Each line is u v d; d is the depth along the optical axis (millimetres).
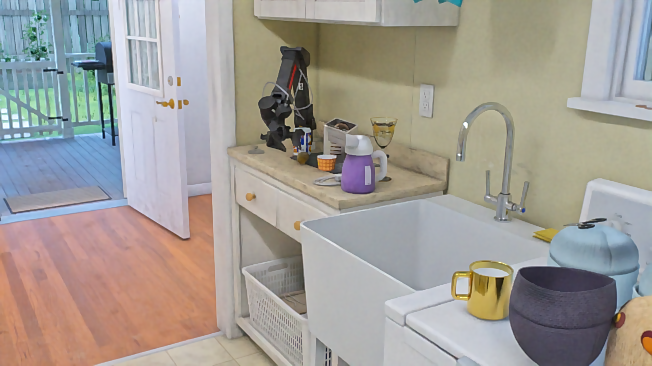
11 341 2872
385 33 2385
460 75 2081
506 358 1063
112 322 3054
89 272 3612
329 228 1911
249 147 2666
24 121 8084
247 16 2593
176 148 3972
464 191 2139
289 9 2319
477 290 1182
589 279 1097
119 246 4001
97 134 7347
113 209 4709
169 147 4050
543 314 955
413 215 2080
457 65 2086
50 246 3986
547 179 1840
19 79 10977
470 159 2095
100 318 3091
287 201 2284
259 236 2829
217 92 2631
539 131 1840
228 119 2643
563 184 1795
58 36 6844
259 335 2703
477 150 2062
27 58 12649
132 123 4460
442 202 2057
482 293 1177
